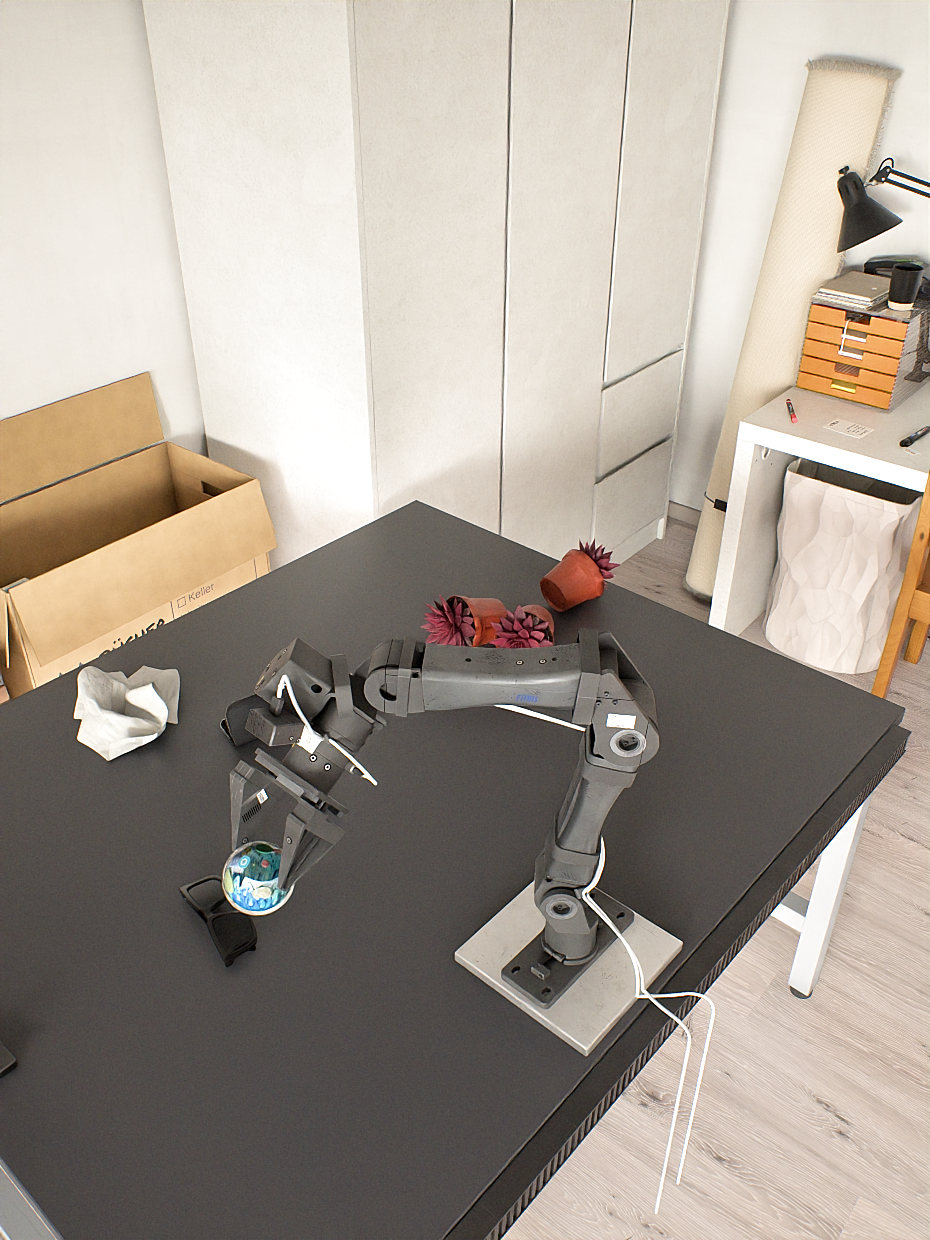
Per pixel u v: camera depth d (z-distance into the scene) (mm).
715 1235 1776
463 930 1384
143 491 2660
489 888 1444
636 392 3222
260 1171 1119
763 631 3252
